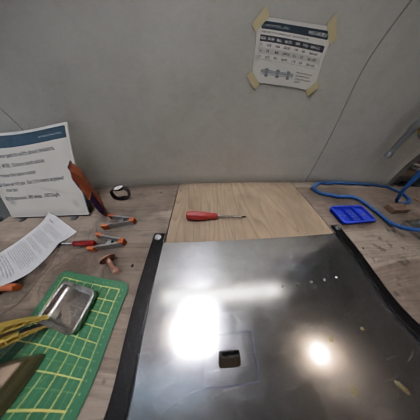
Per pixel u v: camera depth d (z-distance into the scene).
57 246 0.319
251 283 0.265
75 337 0.181
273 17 0.210
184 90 0.320
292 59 0.265
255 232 0.365
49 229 0.362
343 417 0.125
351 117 0.361
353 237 0.345
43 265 0.274
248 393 0.145
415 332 0.173
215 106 0.353
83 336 0.184
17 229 0.357
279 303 0.235
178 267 0.291
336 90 0.309
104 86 0.289
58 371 0.149
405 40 0.234
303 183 0.566
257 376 0.159
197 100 0.340
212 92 0.327
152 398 0.140
